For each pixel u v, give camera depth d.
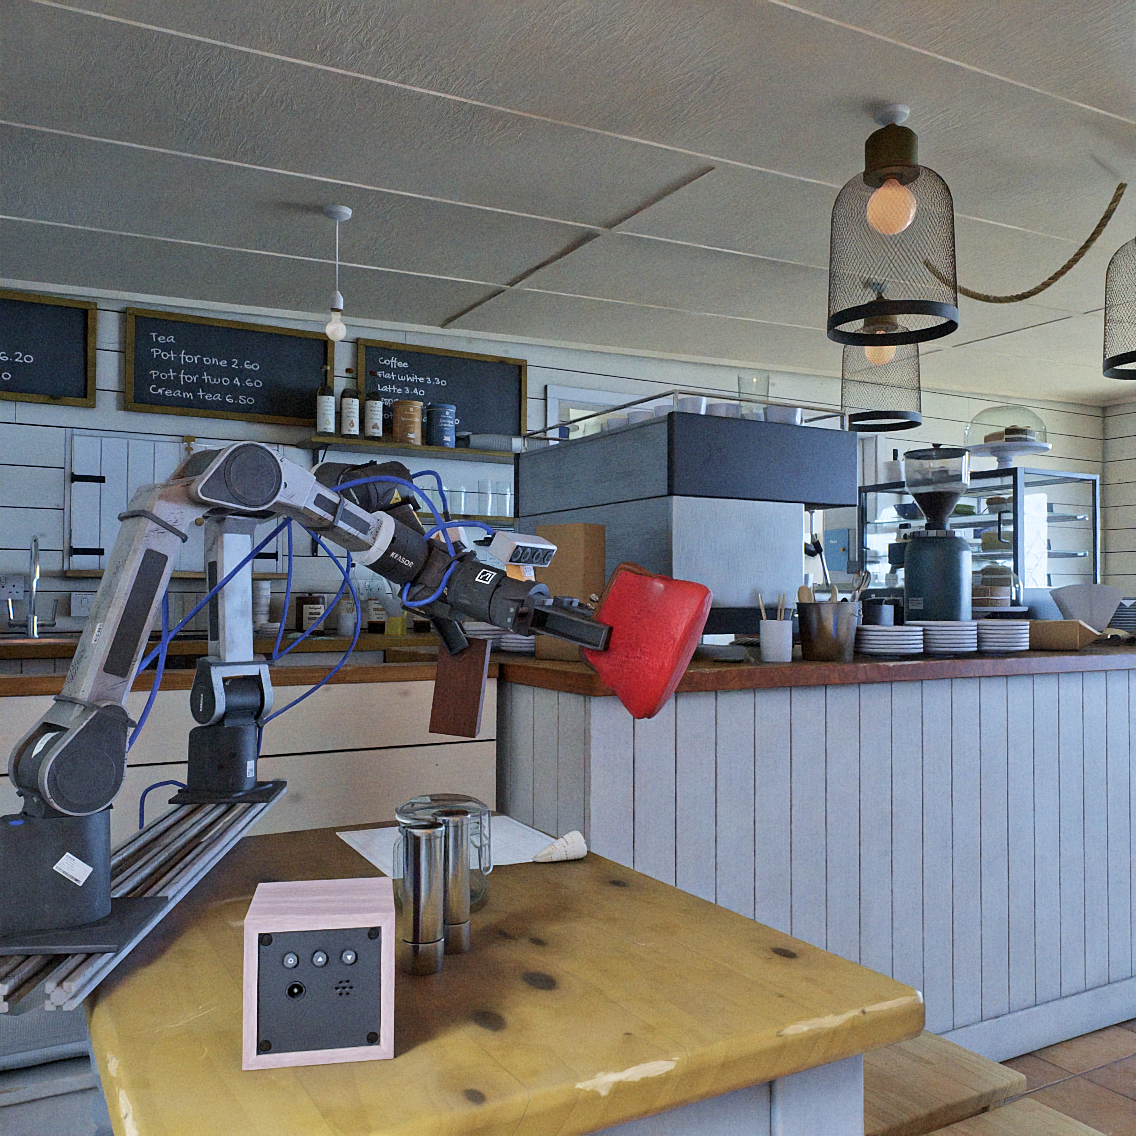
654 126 2.558
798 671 2.010
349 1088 0.611
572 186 2.934
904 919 2.211
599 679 1.785
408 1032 0.690
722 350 5.079
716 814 1.968
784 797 2.051
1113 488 6.825
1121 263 3.787
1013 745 2.397
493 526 4.643
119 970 0.802
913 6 2.045
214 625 1.398
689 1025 0.703
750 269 3.759
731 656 2.336
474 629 2.420
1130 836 2.615
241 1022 0.705
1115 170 2.906
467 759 2.039
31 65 2.199
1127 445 6.747
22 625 3.613
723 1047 0.675
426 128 2.542
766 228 3.322
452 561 1.078
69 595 3.784
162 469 3.940
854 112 2.506
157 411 3.927
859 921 2.149
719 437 2.183
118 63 2.198
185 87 2.309
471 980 0.784
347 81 2.283
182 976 0.790
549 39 2.138
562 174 2.846
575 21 2.072
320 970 0.645
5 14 2.004
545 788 1.972
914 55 2.224
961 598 2.897
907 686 2.229
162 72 2.240
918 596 2.926
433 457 4.465
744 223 3.271
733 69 2.281
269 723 1.849
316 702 1.892
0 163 2.695
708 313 4.361
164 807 1.760
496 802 2.158
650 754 1.895
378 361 4.377
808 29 2.108
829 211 3.180
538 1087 0.614
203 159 2.680
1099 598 3.131
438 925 0.802
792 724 2.065
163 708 1.761
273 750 1.852
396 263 3.599
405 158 2.717
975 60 2.265
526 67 2.252
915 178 2.366
